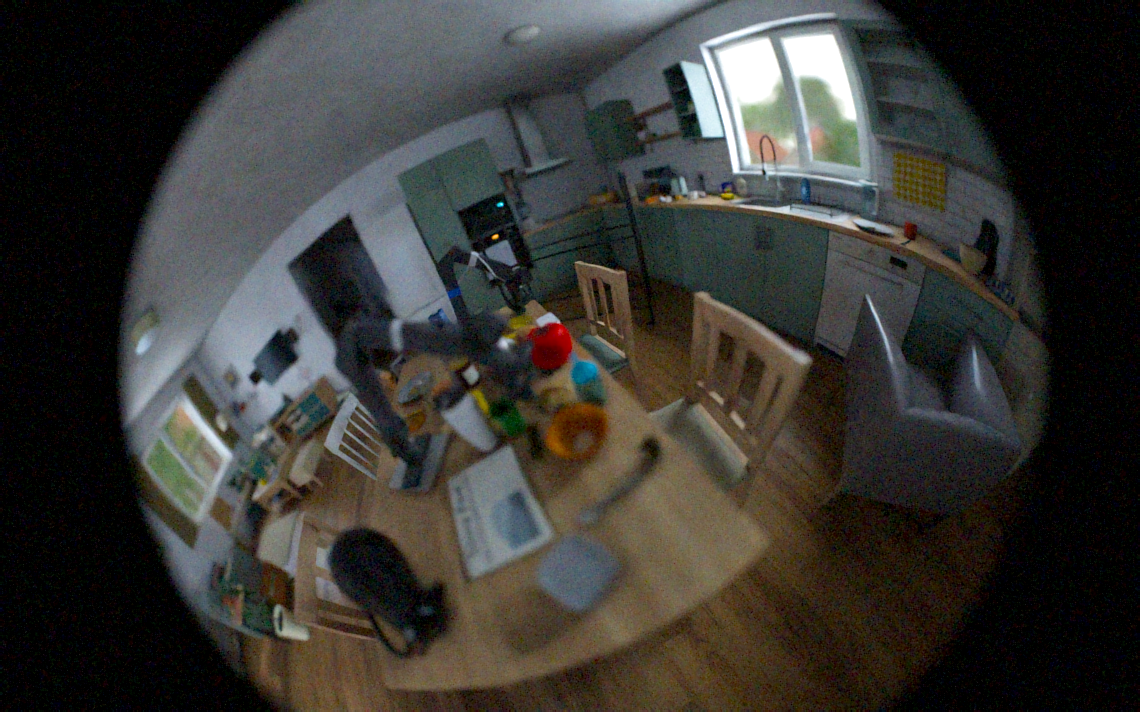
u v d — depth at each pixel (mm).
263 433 2132
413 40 505
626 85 1861
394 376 2190
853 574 459
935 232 442
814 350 1417
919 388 470
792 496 865
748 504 933
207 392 1215
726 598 664
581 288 1372
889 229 644
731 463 709
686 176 2180
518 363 575
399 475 633
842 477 588
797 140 1071
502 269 1002
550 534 430
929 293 476
